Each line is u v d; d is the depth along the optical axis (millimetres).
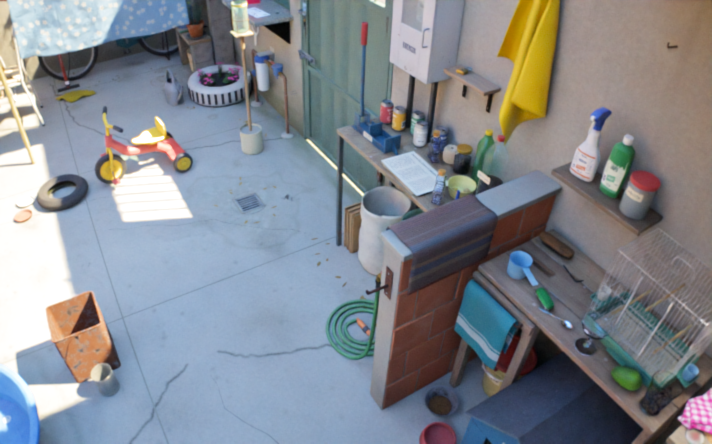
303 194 3579
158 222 3324
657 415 1458
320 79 3581
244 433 2248
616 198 1709
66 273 2953
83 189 3470
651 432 1425
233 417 2307
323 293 2900
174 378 2451
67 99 4607
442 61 2269
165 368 2491
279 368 2518
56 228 3256
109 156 3503
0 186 3599
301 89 3882
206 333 2666
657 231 1688
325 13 3217
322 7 3216
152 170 3768
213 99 4441
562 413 1713
